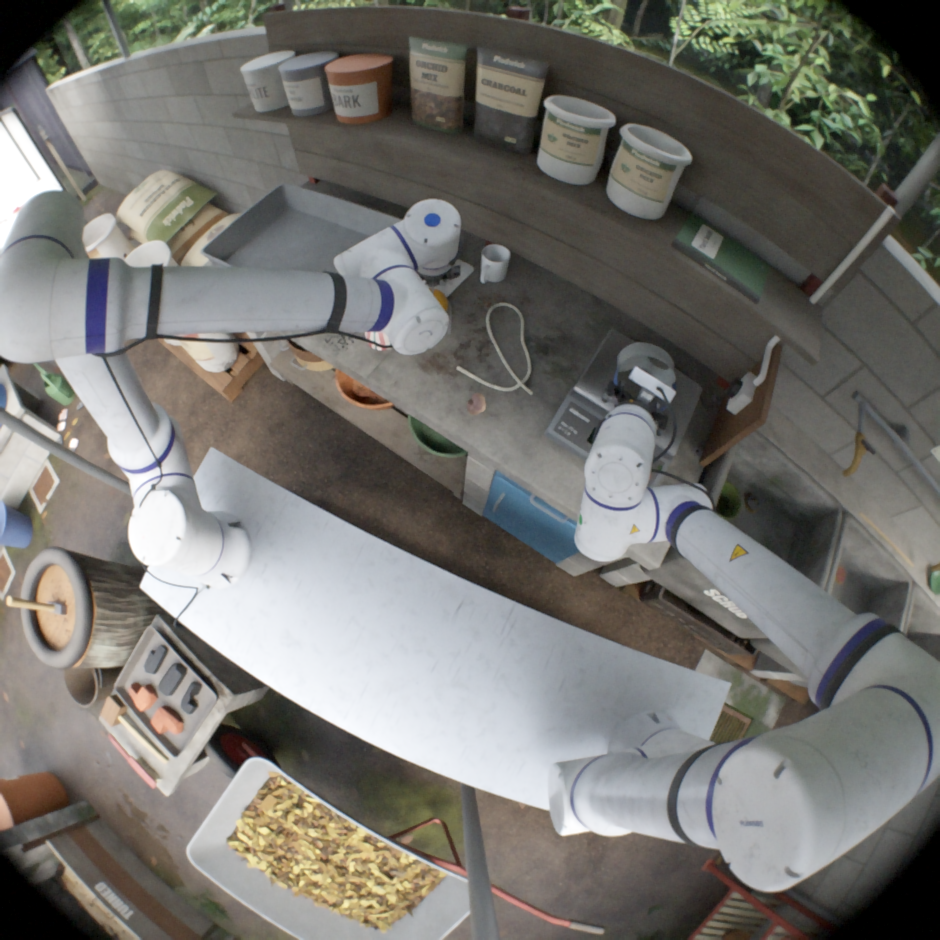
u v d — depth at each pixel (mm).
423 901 923
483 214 1161
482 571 1758
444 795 1429
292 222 1359
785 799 147
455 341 1181
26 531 1638
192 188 1784
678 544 625
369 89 759
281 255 1296
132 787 1288
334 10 657
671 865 1256
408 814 1391
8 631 1467
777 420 1094
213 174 1813
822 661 280
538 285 1263
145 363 2074
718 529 548
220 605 929
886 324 630
